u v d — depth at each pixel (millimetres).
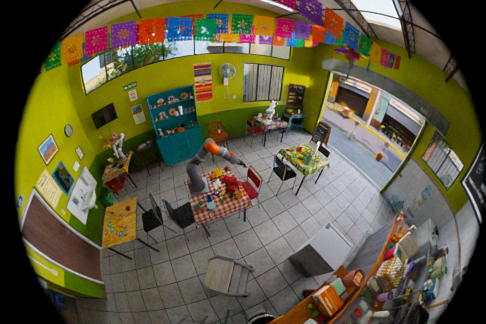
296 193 2849
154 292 1258
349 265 1645
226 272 1160
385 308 722
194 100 2792
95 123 1561
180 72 2260
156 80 2078
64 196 743
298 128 5388
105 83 1309
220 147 1606
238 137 4440
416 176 1704
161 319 943
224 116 3683
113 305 716
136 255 1624
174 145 3056
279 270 1775
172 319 1005
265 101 3974
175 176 3092
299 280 1635
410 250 656
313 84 3945
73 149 1101
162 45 1584
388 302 826
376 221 2289
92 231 1329
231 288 1191
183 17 668
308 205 2681
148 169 3003
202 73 2538
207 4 1185
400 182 2245
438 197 982
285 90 3970
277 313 1262
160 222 1763
